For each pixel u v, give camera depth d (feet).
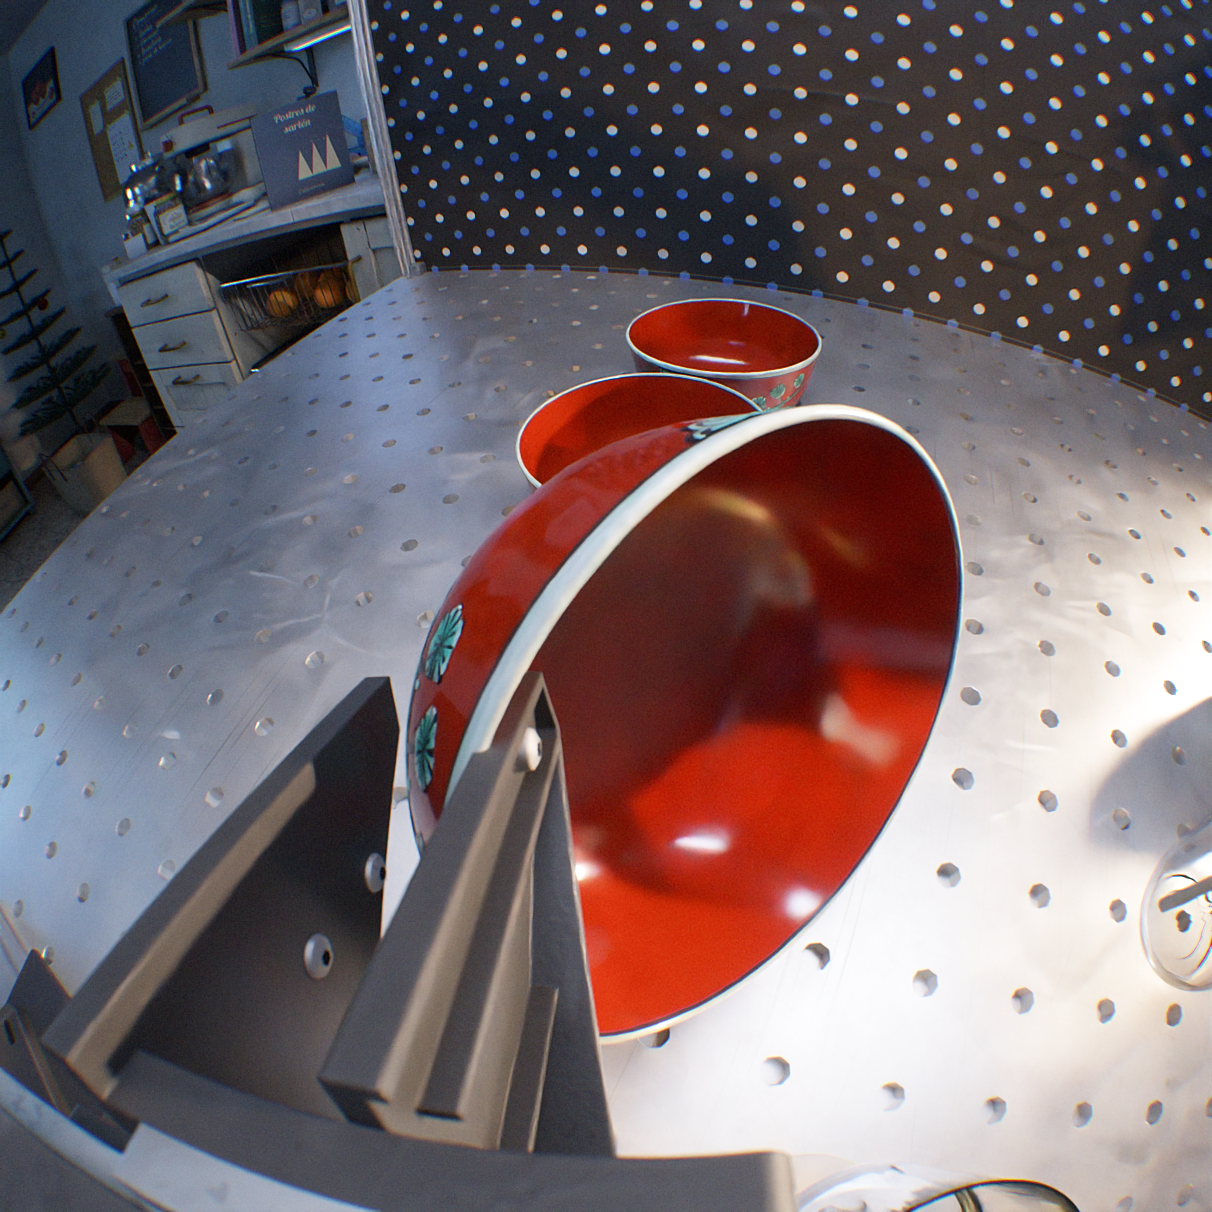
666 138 1.896
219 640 1.196
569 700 0.526
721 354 1.651
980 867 0.773
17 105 3.741
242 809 0.204
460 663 0.289
